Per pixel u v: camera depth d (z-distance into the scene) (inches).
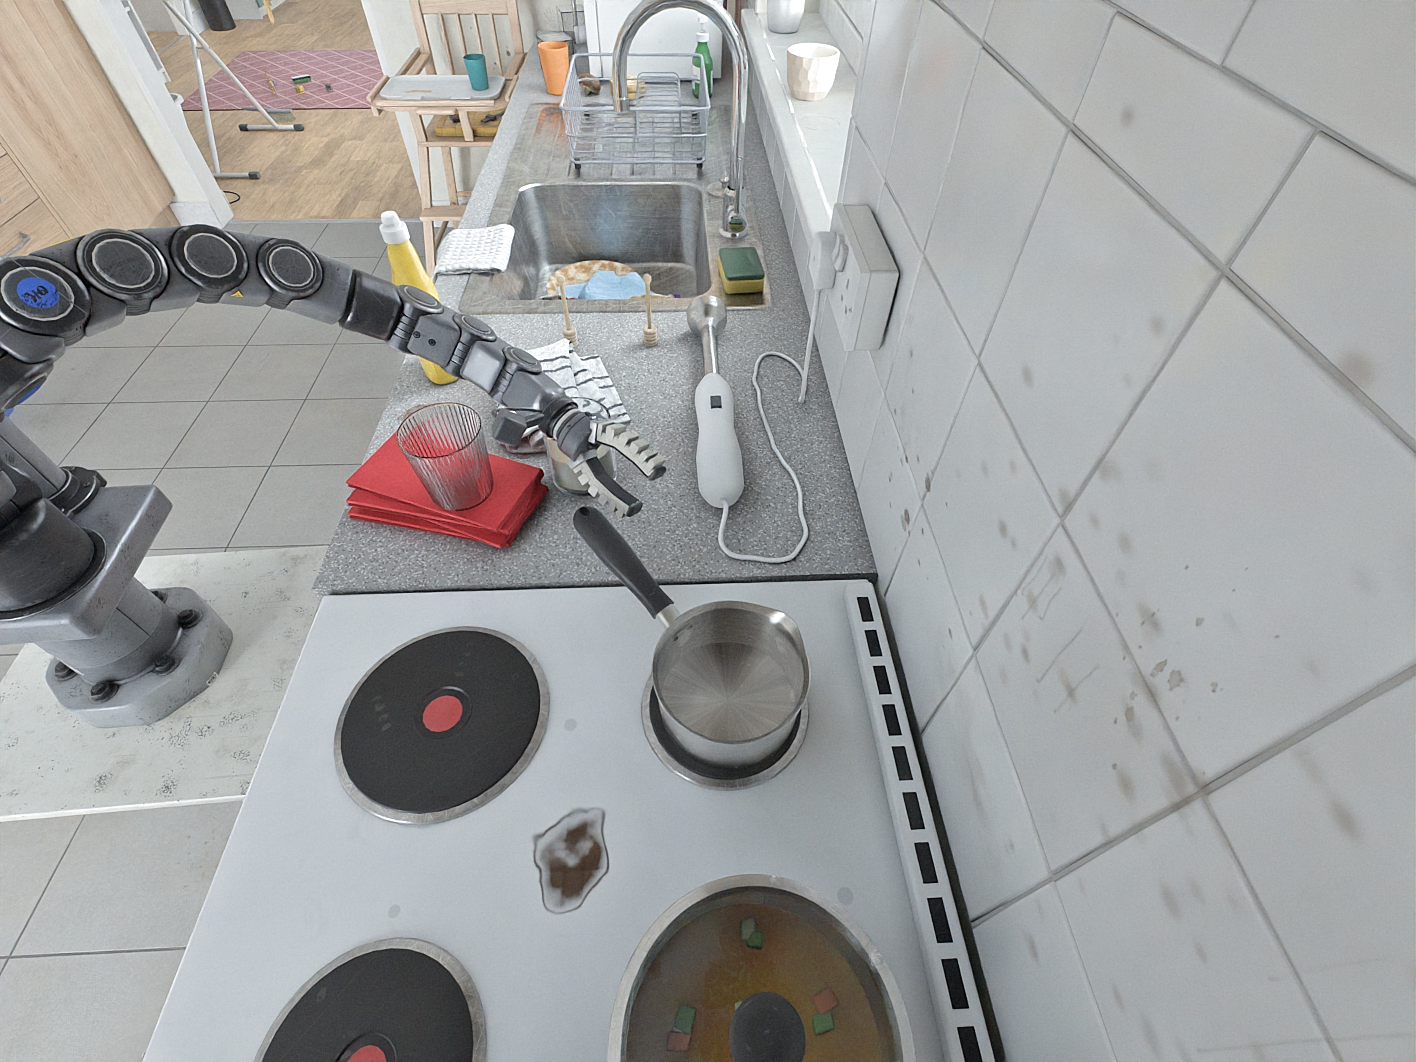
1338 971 8.84
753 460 33.40
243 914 20.41
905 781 22.46
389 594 28.09
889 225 26.07
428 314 25.32
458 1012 18.67
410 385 36.84
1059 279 14.77
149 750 28.49
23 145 89.25
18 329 18.08
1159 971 12.20
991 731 18.59
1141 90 12.06
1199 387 10.92
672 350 39.30
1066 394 14.62
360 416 89.07
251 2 207.33
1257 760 10.09
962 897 21.37
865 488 30.34
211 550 74.19
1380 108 8.04
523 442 33.58
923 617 23.55
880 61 26.64
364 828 22.07
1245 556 10.12
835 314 28.43
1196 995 11.32
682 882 21.16
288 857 21.47
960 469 20.17
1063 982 15.35
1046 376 15.38
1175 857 11.73
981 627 19.04
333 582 28.24
